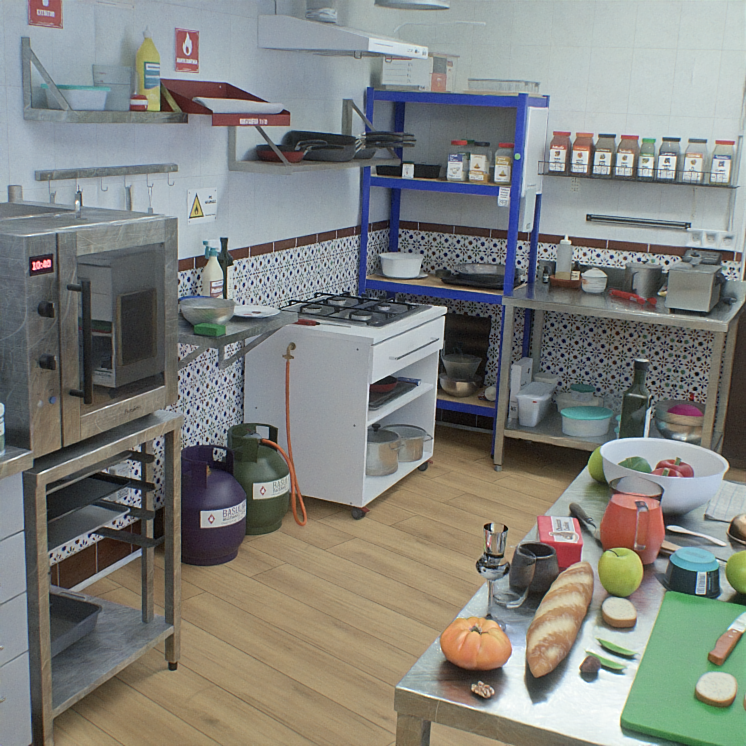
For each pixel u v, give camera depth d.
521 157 4.952
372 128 5.044
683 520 2.209
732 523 2.132
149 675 3.202
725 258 5.043
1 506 2.424
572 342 5.444
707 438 4.682
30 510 2.565
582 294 5.051
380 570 3.992
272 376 4.470
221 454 4.488
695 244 5.058
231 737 2.912
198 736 2.910
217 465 4.090
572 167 5.099
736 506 2.288
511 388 5.200
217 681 3.187
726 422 5.301
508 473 5.114
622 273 5.244
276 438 4.332
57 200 3.369
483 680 1.558
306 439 4.463
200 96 3.980
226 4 4.059
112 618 3.211
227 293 4.181
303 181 4.802
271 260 4.638
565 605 1.697
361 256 5.392
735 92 4.888
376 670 3.289
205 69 3.995
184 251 4.038
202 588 3.781
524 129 4.932
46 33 3.222
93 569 3.799
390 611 3.674
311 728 2.971
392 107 5.556
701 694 1.502
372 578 3.922
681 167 5.053
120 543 3.924
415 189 5.206
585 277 5.042
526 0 5.197
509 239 5.052
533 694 1.527
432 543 4.259
